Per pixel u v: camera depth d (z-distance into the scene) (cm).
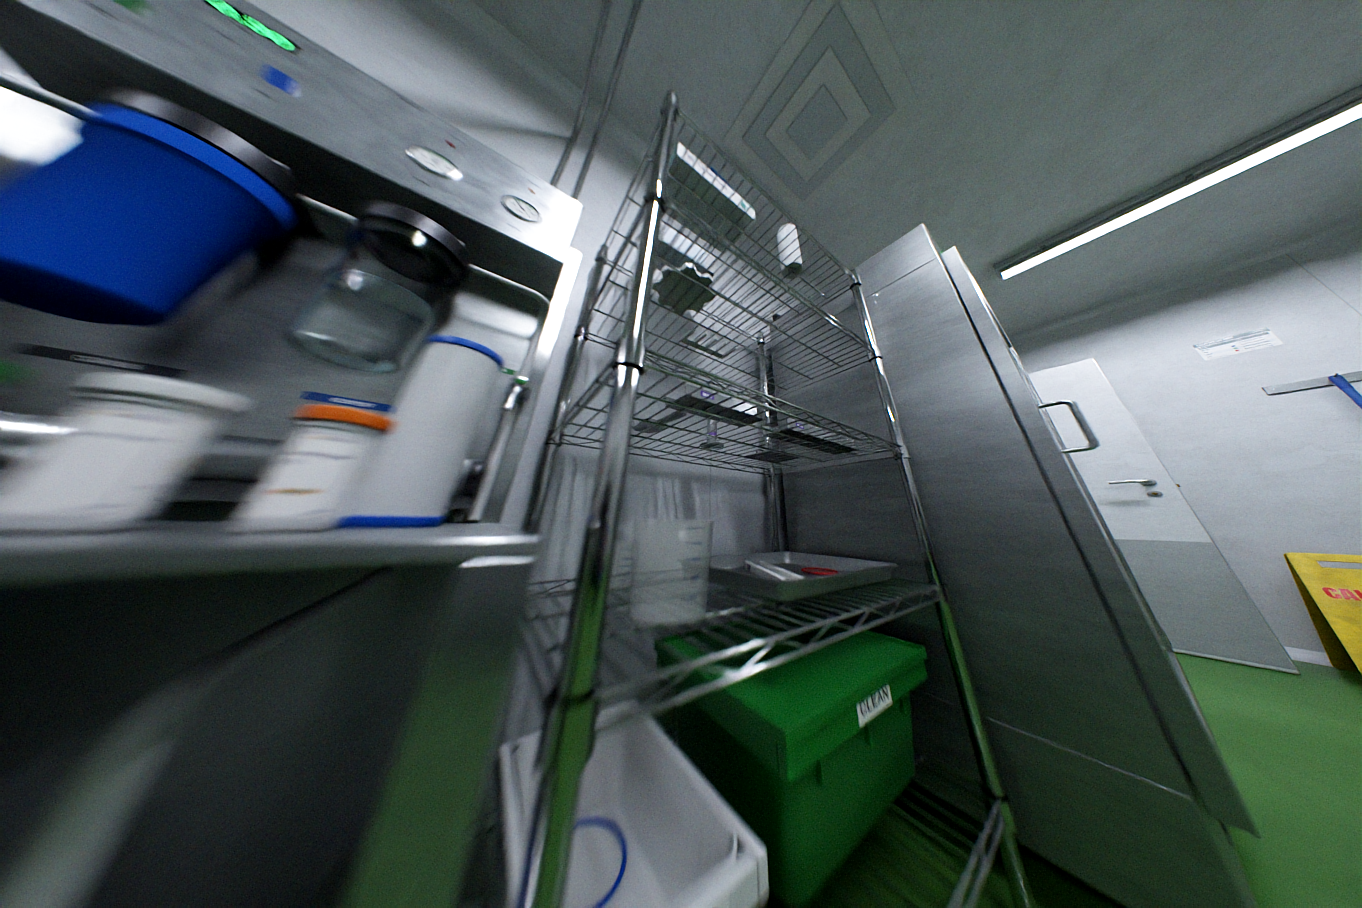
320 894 33.9
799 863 31.4
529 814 36.9
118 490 12.5
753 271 149.3
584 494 65.4
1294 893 45.2
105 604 32.0
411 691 42.4
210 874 30.8
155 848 29.7
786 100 104.9
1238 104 104.4
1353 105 100.4
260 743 34.6
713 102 106.3
